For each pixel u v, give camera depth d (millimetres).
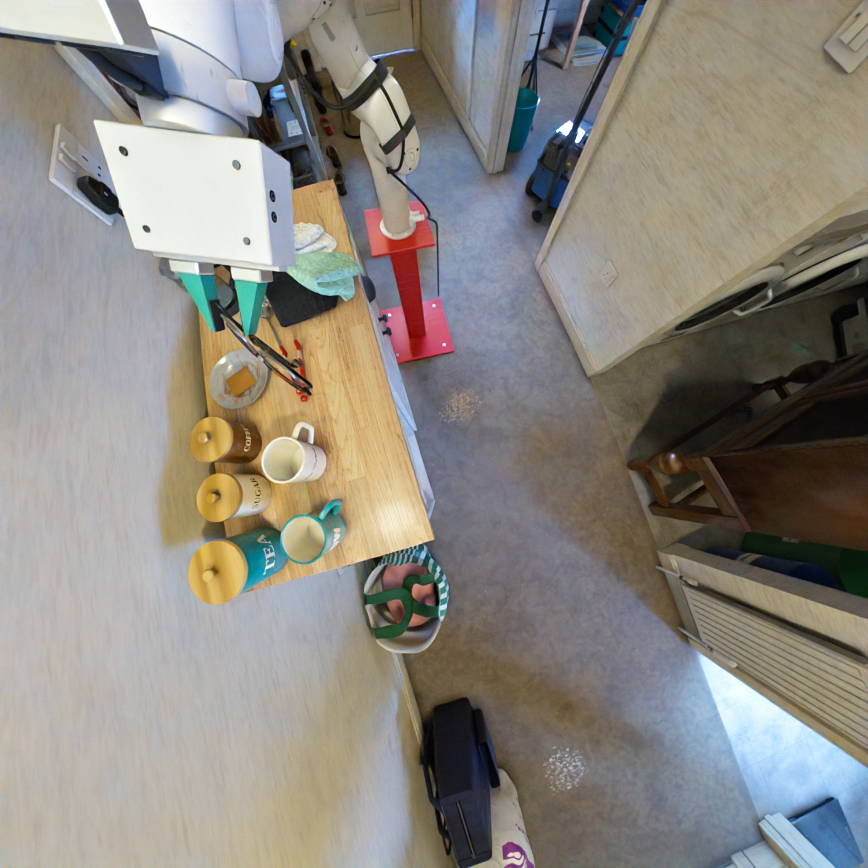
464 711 1115
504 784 1050
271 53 206
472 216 1741
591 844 1066
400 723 988
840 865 1010
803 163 503
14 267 299
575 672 1218
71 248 371
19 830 190
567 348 1547
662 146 749
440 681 1215
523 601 1287
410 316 1331
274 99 1450
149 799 273
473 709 1189
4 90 324
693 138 669
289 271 528
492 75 1392
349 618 910
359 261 831
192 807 307
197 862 289
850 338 1479
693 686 1196
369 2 1828
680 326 1230
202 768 334
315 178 1640
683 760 1131
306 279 522
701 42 580
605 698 1192
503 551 1336
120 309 429
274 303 554
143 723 294
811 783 1098
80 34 101
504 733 1166
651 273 936
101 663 278
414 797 876
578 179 1082
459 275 1644
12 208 309
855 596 670
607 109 849
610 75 2075
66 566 277
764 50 495
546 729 1168
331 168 1844
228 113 171
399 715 1006
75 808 222
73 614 270
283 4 328
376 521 509
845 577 1044
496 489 1396
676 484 1393
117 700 280
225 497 426
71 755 232
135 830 253
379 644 994
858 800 1079
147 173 179
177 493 447
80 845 216
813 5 422
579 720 1174
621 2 1902
